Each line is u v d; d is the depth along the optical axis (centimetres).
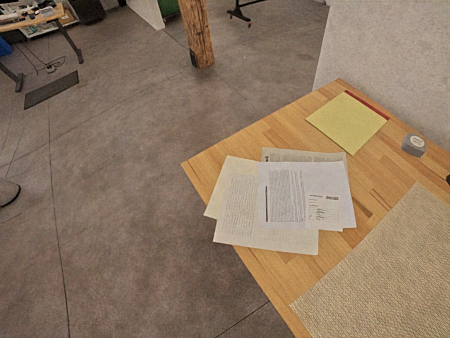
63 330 116.5
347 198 58.6
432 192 56.6
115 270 135.9
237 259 135.5
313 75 234.7
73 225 157.2
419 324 40.4
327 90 85.6
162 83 250.9
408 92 72.8
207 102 222.2
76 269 137.1
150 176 177.6
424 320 40.7
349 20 78.3
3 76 328.1
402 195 57.3
